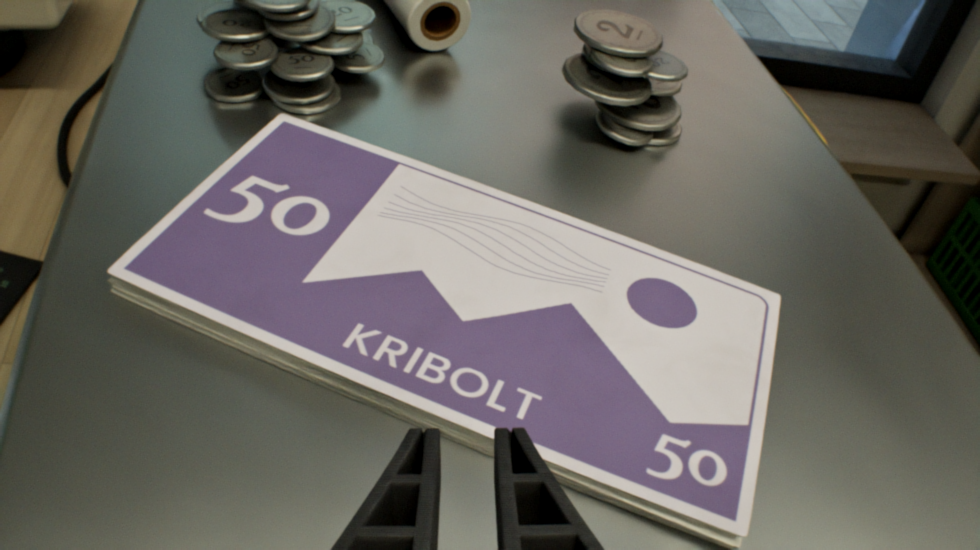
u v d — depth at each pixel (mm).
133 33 234
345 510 133
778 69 1529
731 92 267
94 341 149
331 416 147
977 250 1758
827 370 177
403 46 252
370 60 229
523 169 213
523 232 185
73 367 144
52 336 148
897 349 186
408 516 89
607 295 175
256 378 150
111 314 155
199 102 212
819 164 243
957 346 191
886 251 215
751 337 172
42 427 133
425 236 179
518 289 172
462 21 247
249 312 154
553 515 84
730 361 166
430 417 146
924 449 164
